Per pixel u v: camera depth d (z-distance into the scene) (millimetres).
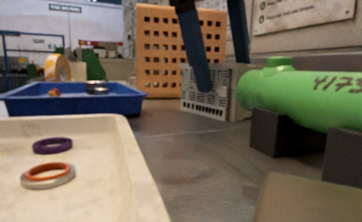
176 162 191
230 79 336
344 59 424
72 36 7191
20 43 6736
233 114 340
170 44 539
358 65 403
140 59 533
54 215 114
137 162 128
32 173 152
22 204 122
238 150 223
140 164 125
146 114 382
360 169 138
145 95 361
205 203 134
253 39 728
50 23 6918
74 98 317
